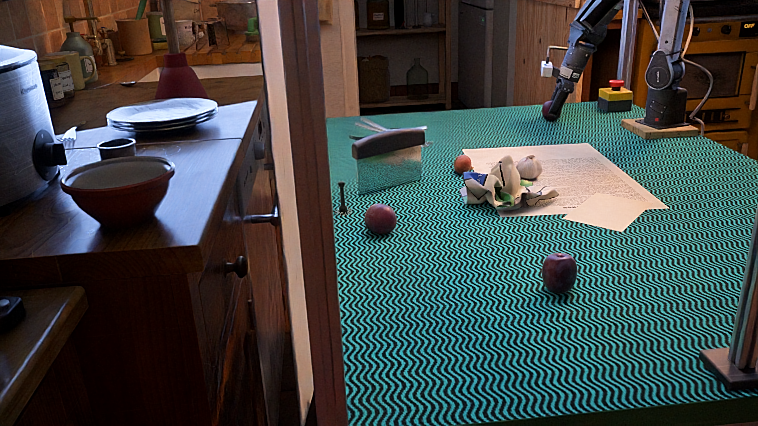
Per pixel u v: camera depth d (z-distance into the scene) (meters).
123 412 0.796
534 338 0.770
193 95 1.368
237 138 1.149
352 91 3.228
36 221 0.809
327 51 3.151
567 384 0.687
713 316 0.798
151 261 0.725
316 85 0.501
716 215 1.089
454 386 0.692
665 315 0.805
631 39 1.826
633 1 1.793
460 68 5.036
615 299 0.847
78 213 0.829
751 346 0.674
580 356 0.733
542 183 1.271
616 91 1.777
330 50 3.151
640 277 0.899
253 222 1.332
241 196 1.196
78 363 0.733
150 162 0.836
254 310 1.288
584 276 0.909
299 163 0.523
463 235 1.057
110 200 0.735
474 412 0.652
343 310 0.850
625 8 1.810
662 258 0.950
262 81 1.664
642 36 2.646
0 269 0.712
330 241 0.551
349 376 0.717
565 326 0.792
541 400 0.665
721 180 1.245
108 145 1.031
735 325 0.679
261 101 1.546
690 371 0.699
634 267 0.927
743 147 2.765
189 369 0.781
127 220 0.766
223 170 0.973
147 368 0.776
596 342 0.757
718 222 1.061
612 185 1.244
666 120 1.541
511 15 3.325
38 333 0.623
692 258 0.946
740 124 2.779
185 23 2.659
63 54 1.667
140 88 1.646
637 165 1.350
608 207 1.138
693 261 0.937
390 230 1.061
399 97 5.176
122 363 0.770
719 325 0.779
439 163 1.420
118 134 1.208
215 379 0.855
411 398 0.677
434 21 4.871
